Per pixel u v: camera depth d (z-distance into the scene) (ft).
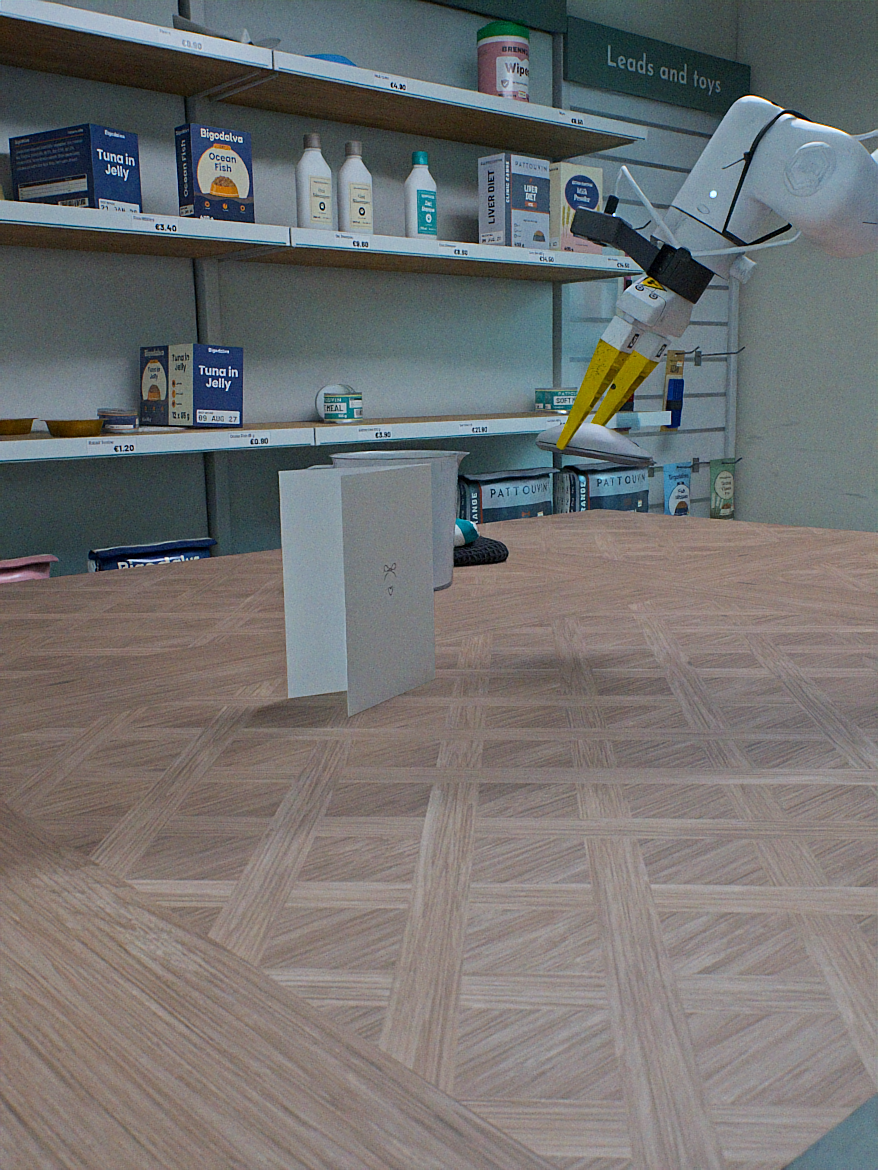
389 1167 1.196
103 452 5.806
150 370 6.913
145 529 7.292
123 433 6.231
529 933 1.693
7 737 2.708
